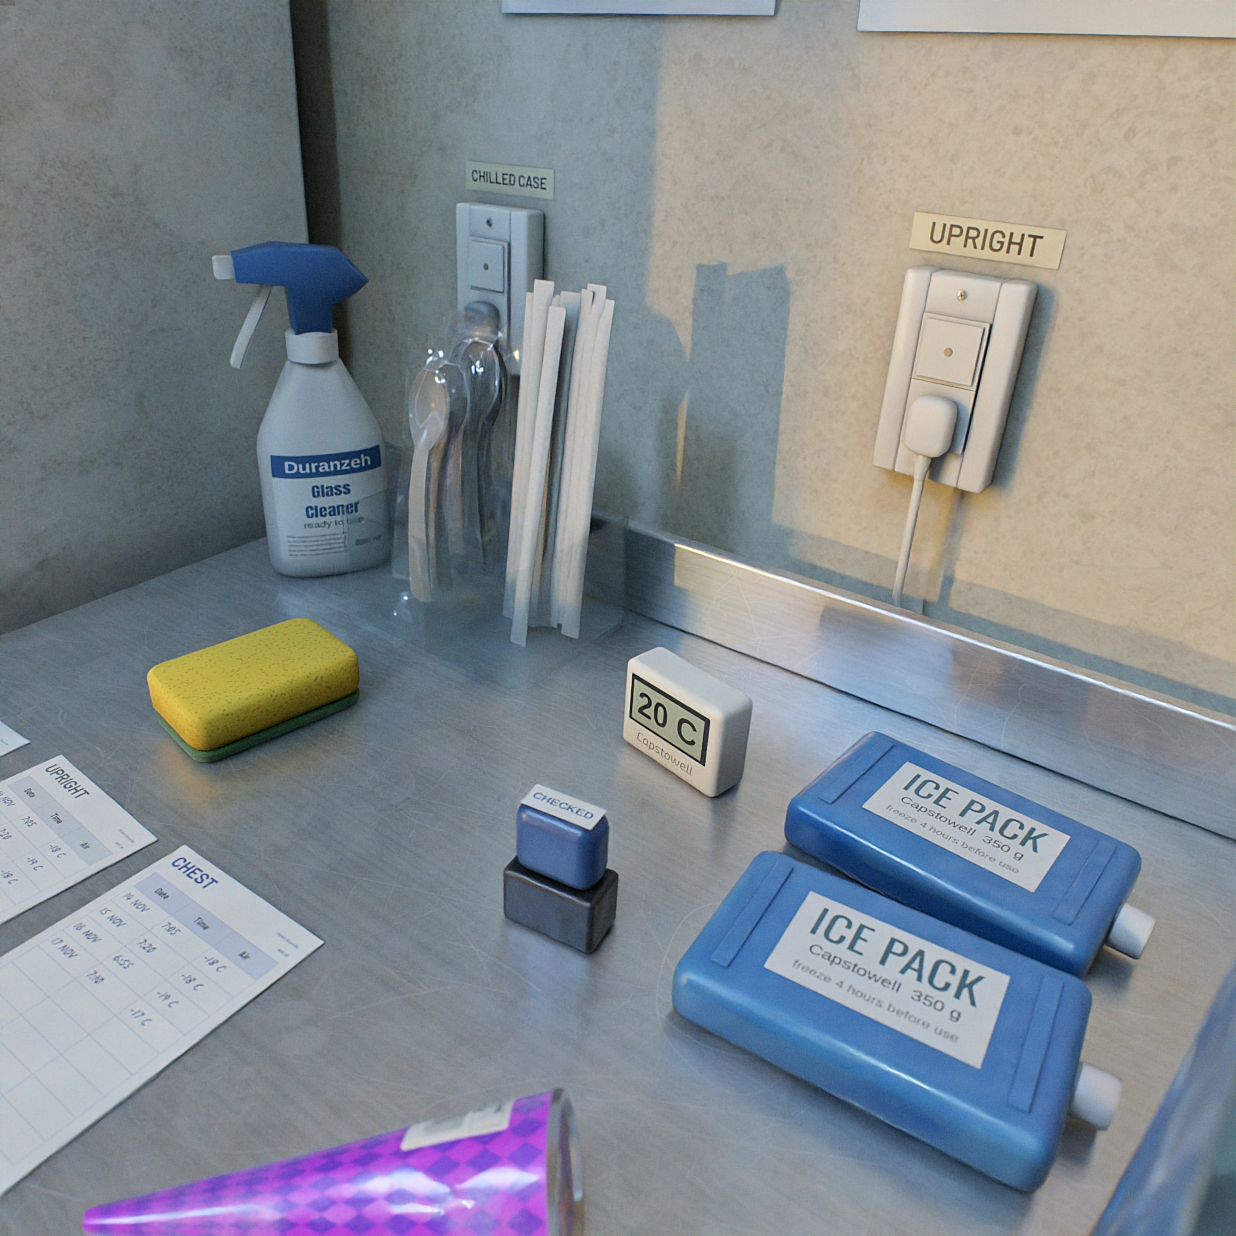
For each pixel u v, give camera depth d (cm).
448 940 42.9
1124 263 50.8
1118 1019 40.6
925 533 62.8
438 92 72.5
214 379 75.0
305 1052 37.5
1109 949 44.1
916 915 41.4
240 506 80.7
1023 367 55.6
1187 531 53.7
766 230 61.6
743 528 70.9
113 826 47.9
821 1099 36.8
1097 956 43.7
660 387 70.6
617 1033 39.1
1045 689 54.2
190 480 76.1
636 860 47.9
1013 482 58.4
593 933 42.0
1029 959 39.6
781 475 67.4
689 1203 33.1
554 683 61.5
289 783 51.7
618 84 63.8
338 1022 38.8
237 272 62.5
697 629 67.2
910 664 58.6
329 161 81.6
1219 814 51.0
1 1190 32.0
